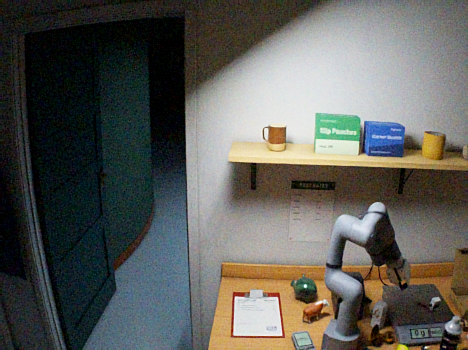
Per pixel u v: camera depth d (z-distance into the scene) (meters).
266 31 1.625
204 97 1.729
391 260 1.400
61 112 2.310
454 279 1.599
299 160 1.496
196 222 1.871
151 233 4.496
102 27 3.144
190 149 1.782
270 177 1.790
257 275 1.886
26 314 2.210
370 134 1.509
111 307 3.112
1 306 2.215
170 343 2.734
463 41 1.517
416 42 1.553
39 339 2.255
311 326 1.526
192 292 1.977
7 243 2.027
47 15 1.683
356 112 1.670
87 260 2.781
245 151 1.583
